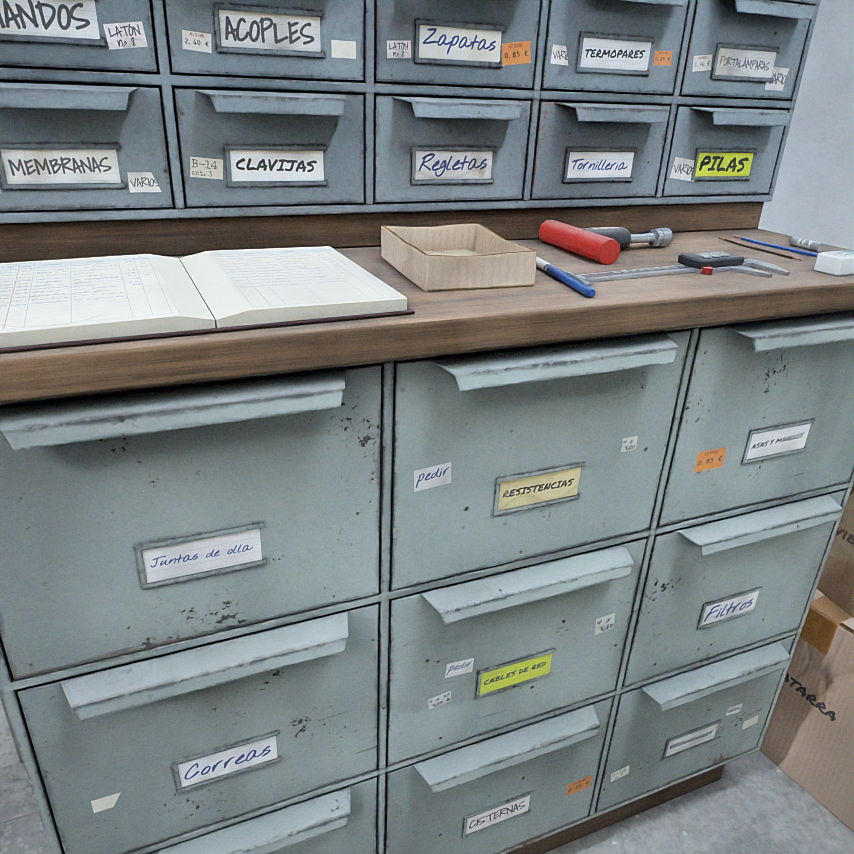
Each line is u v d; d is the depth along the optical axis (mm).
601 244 665
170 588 526
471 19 646
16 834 972
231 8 568
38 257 596
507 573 660
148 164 593
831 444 777
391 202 699
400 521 585
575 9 680
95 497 474
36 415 424
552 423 605
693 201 831
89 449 458
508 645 705
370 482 556
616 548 703
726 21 749
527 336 531
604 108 707
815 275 667
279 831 658
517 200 745
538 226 772
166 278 523
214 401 454
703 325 599
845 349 717
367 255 673
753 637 884
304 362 469
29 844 960
